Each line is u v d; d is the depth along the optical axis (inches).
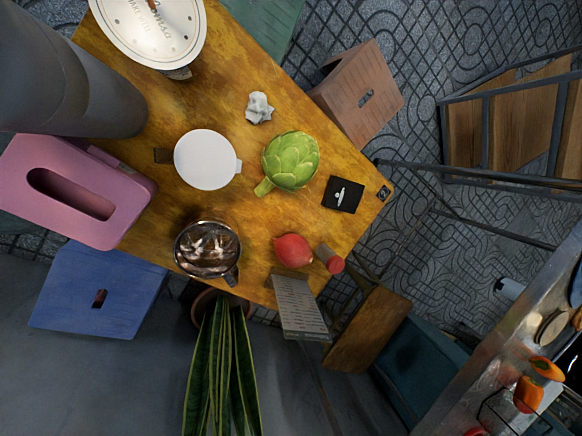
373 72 24.16
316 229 18.08
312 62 31.82
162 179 13.17
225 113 13.15
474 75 42.20
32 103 5.17
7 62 4.55
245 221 15.80
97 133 8.71
